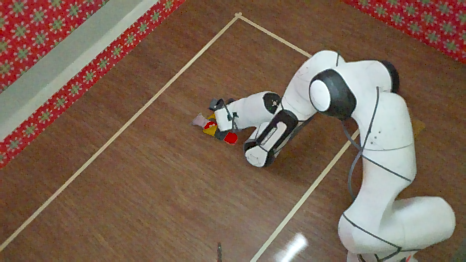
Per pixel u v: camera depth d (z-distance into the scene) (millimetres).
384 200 1028
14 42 1409
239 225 1477
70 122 1714
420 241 1051
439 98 1615
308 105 1214
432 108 1600
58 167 1634
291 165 1554
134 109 1714
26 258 1494
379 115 998
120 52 1800
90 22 541
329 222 1454
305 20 1827
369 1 1755
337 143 1574
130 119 1695
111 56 1773
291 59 1749
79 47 525
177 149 1622
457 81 1639
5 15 1337
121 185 1579
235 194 1526
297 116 1237
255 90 1701
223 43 1813
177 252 1457
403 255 1140
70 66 515
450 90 1625
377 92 1019
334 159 1549
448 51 1675
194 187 1551
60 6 1467
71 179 1607
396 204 1075
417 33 1711
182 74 1765
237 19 1862
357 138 1576
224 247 1450
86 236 1509
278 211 1486
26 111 500
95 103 1742
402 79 1664
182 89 1734
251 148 1366
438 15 1588
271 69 1737
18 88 507
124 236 1497
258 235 1457
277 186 1525
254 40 1806
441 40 1660
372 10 1778
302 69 1183
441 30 1627
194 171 1577
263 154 1355
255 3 1891
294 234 1448
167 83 1752
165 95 1729
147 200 1546
